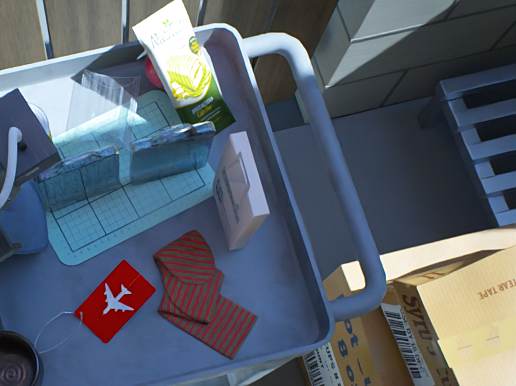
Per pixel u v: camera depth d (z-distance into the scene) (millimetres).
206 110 1015
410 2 1439
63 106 1058
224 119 1041
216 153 1035
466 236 1325
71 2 1262
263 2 1408
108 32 1377
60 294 980
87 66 1058
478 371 1096
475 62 1798
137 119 1048
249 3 1400
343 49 1578
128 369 952
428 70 1776
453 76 1849
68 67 1048
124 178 1023
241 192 863
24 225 831
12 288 983
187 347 959
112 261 992
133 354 957
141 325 968
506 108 1707
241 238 932
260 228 1004
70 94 1063
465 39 1660
